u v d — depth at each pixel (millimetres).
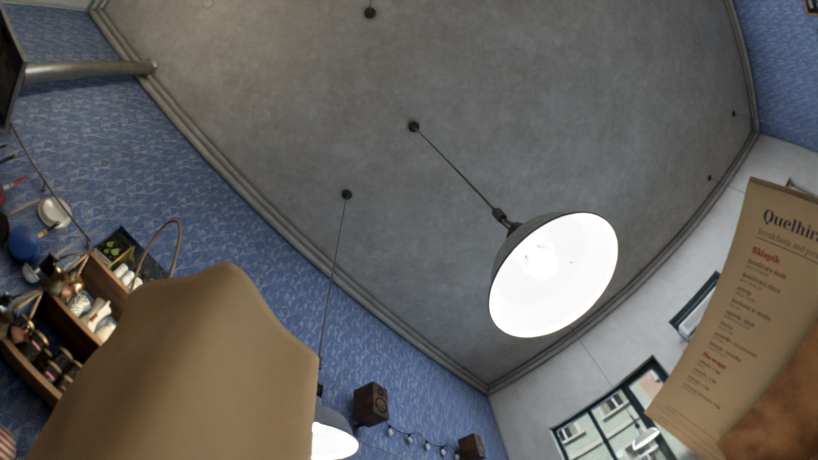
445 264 2968
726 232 2440
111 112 1664
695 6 2058
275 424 186
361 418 1618
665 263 3057
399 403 2202
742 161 2639
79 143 1284
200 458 113
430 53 2315
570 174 2704
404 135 2530
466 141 2565
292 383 237
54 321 787
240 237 2172
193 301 203
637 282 3213
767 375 80
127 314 222
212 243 1873
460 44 2294
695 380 157
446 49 2306
